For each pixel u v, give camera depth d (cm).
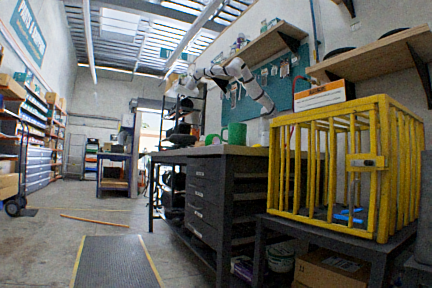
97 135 695.6
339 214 82.1
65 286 99.6
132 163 429.8
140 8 429.3
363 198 100.6
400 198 56.2
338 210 90.2
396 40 65.6
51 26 429.4
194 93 174.1
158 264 153.7
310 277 79.6
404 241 47.5
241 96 209.6
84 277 113.7
